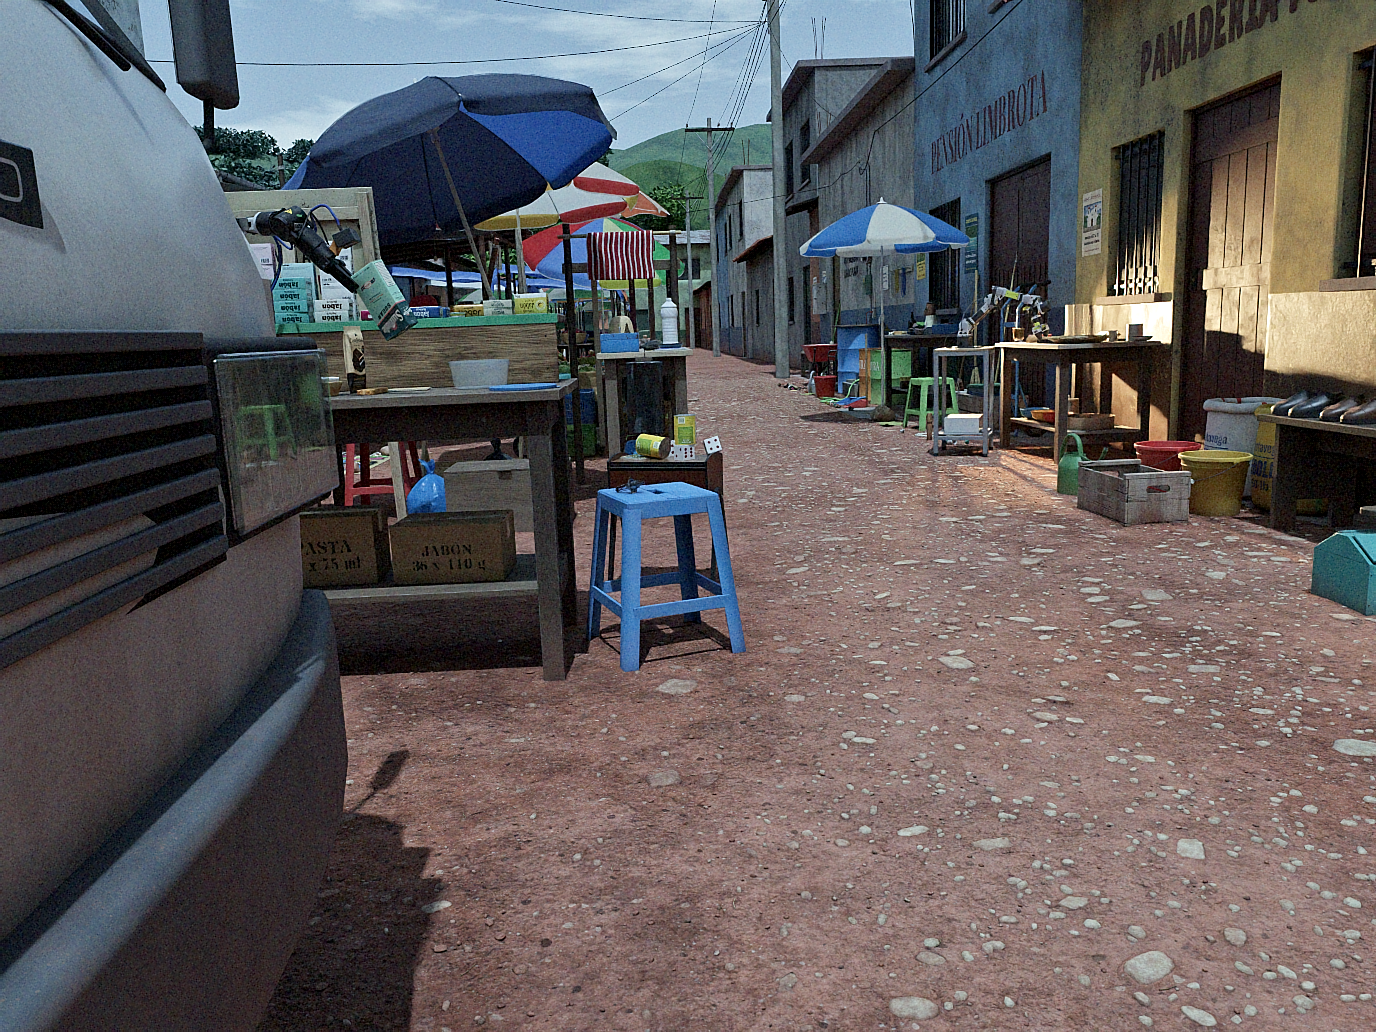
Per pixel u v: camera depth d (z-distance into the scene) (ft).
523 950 4.924
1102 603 10.444
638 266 19.487
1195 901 5.108
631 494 9.227
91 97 2.811
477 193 19.623
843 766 6.835
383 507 9.578
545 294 9.437
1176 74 19.015
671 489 9.424
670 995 4.536
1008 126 27.626
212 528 2.954
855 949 4.826
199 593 2.900
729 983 4.605
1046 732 7.282
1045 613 10.170
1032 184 26.781
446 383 9.395
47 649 2.122
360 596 8.735
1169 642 9.116
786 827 6.025
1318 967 4.571
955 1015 4.347
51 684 2.138
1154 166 20.436
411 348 9.328
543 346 9.370
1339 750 6.740
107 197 2.662
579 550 13.993
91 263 2.471
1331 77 14.805
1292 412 13.043
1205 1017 4.251
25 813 2.048
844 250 32.108
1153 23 19.753
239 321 3.601
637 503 8.843
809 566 12.552
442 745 7.454
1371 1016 4.250
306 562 9.083
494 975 4.737
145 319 2.727
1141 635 9.319
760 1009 4.423
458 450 27.288
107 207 2.638
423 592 8.785
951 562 12.400
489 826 6.176
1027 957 4.716
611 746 7.310
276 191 13.894
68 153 2.533
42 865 2.108
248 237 14.061
